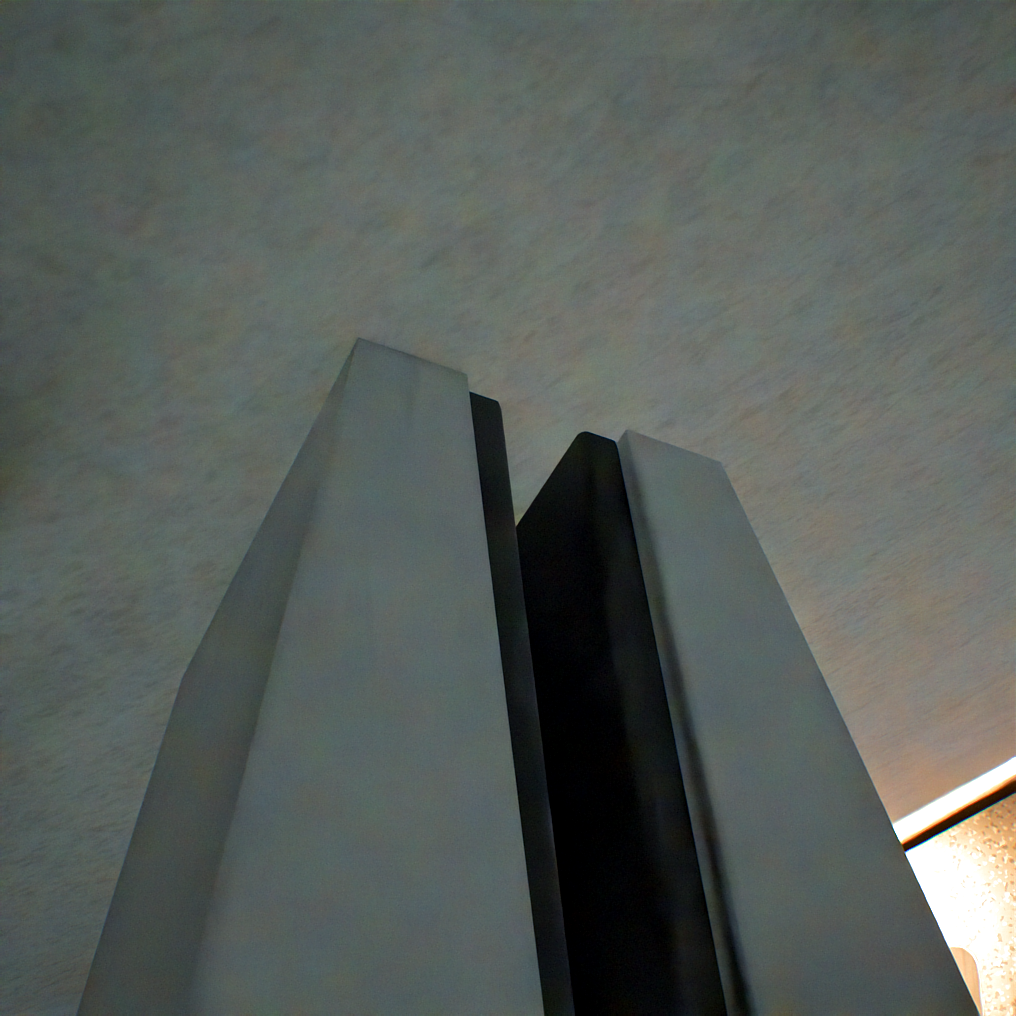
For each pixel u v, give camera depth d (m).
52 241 0.077
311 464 0.060
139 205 0.077
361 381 0.061
